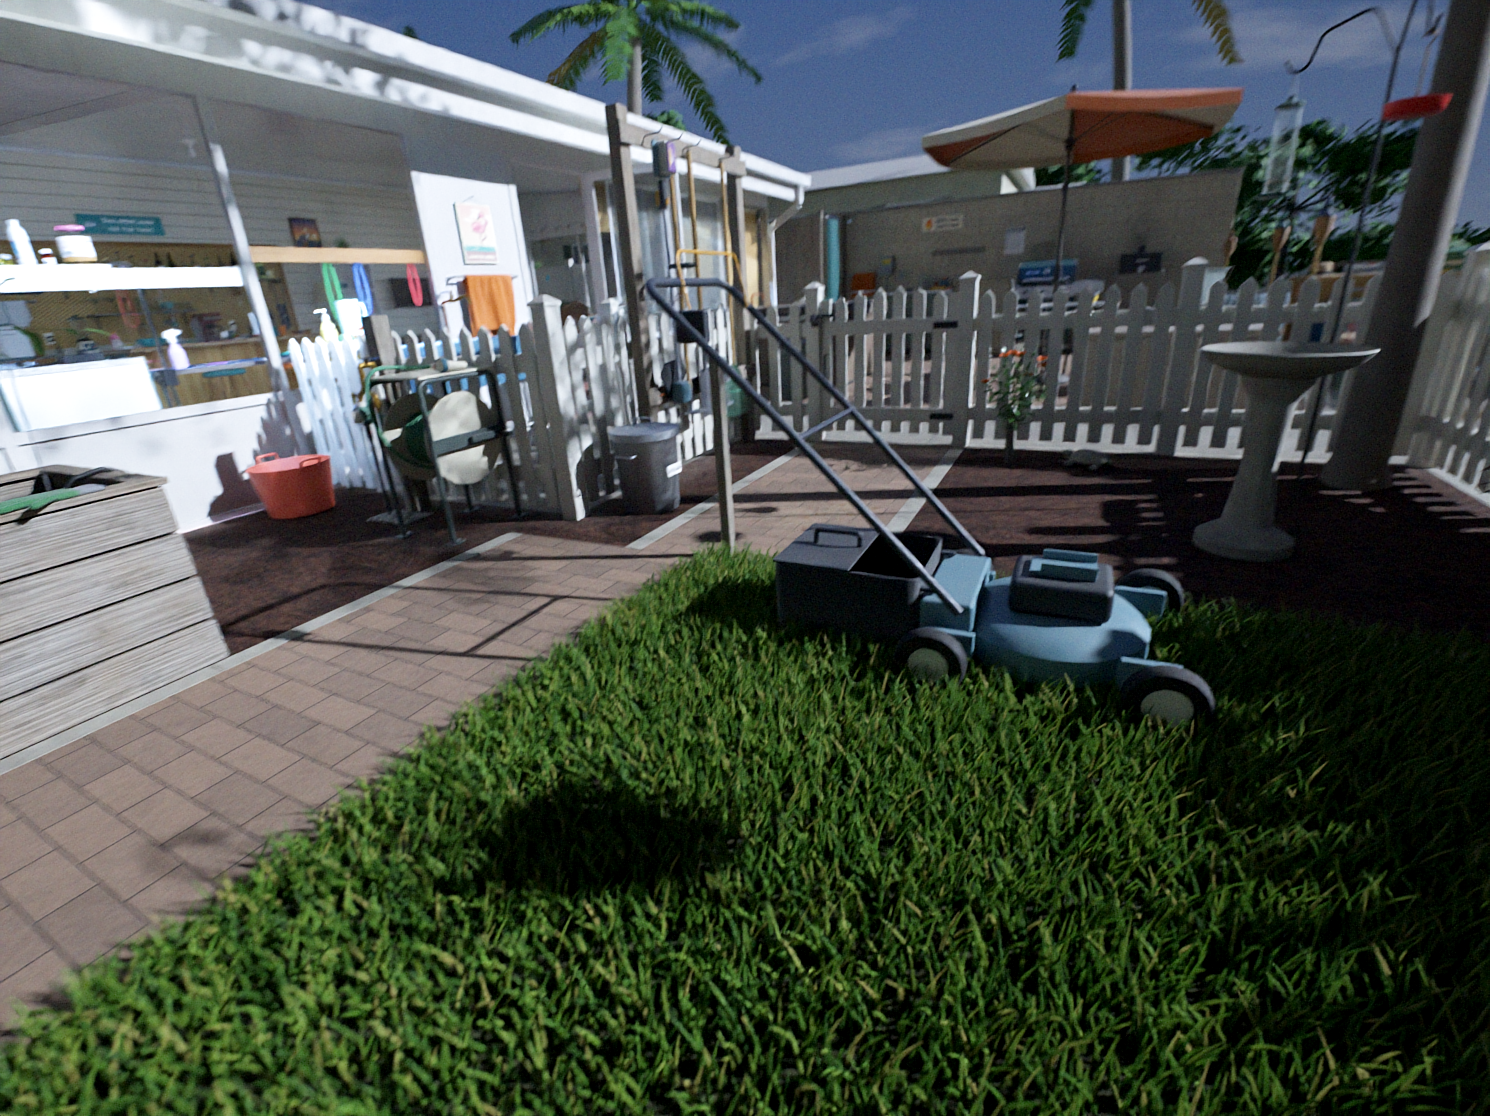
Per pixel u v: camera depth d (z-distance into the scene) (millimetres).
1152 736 1352
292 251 3685
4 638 1528
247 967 957
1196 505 2731
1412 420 2997
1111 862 1031
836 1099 785
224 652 1972
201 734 1606
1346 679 1441
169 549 1816
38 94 4242
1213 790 1162
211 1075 845
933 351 3931
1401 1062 747
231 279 3431
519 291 5170
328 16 3167
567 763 1380
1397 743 1187
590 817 1248
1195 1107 746
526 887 1114
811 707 1439
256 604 2367
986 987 860
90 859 1226
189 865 1202
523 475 3144
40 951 1037
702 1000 891
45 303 6489
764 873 1113
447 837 1138
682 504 3210
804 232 9284
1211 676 1499
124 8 2560
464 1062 840
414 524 3185
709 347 1577
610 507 3241
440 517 3269
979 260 9382
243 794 1385
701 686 1556
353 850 1214
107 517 1683
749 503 3155
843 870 1070
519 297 5178
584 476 3115
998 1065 808
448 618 2155
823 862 1091
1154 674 1312
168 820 1320
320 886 1077
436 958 968
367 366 3087
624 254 3109
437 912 1029
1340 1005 806
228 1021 899
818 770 1263
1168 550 2305
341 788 1388
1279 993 860
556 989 937
